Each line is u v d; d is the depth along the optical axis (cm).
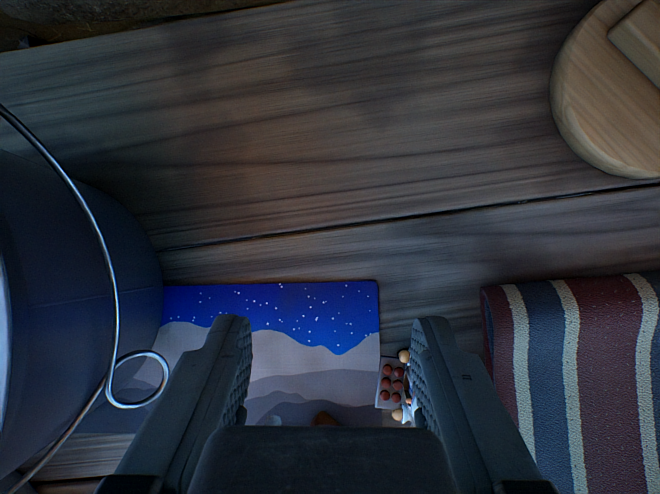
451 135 39.6
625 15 34.4
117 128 42.1
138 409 42.2
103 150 42.3
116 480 8.3
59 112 42.6
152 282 39.0
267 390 41.1
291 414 41.0
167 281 42.0
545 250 39.1
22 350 21.6
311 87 40.5
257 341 41.1
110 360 30.8
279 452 5.3
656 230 38.3
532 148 39.0
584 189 38.8
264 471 5.0
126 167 42.2
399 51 39.8
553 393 37.1
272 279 41.2
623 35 33.8
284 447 5.3
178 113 41.6
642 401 36.8
